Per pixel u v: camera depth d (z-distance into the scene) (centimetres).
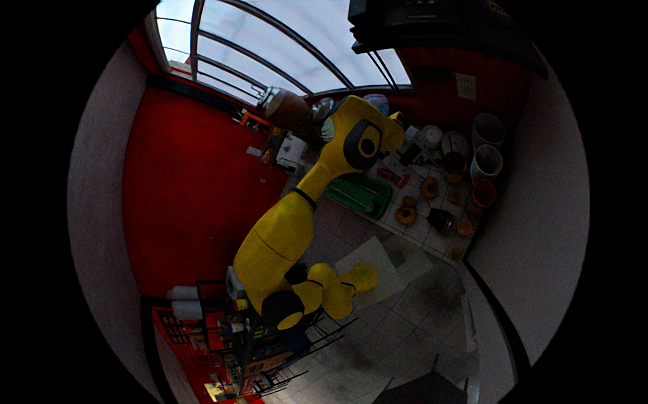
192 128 136.3
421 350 96.7
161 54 33.5
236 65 74.2
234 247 251.9
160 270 156.1
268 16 29.7
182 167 147.3
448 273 107.2
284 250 26.0
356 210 87.7
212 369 273.1
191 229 185.3
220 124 159.5
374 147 30.8
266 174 238.2
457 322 86.2
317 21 32.7
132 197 100.5
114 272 48.3
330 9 25.5
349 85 71.9
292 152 143.3
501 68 12.3
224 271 254.7
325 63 58.2
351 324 154.4
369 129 29.9
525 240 11.9
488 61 14.1
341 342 155.0
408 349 105.5
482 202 38.8
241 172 209.7
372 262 84.5
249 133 191.6
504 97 19.8
